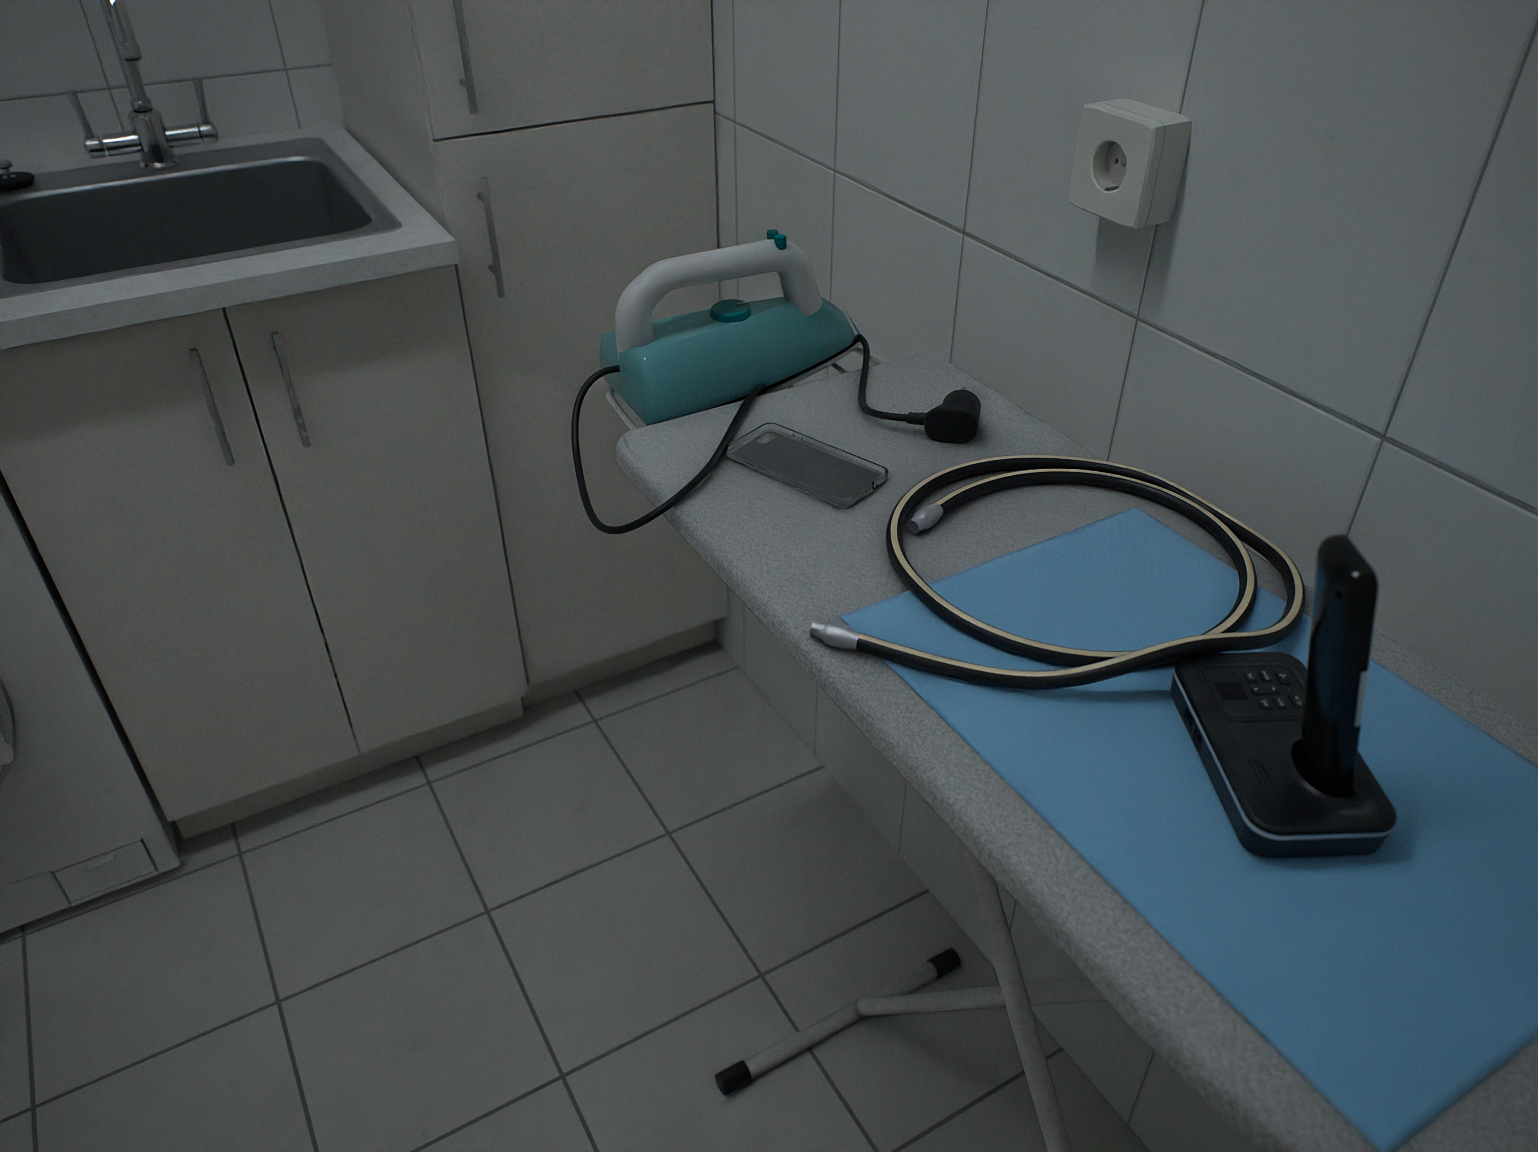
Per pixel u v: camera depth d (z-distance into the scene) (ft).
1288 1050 1.821
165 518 4.726
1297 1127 1.726
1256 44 2.697
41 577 4.574
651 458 3.334
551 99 4.696
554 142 4.796
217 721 5.357
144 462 4.564
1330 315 2.743
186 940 5.363
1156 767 2.328
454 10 4.334
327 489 5.026
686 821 5.967
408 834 5.889
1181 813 2.228
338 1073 4.829
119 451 4.492
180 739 5.306
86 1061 4.869
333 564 5.235
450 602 5.678
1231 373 3.052
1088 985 3.301
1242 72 2.751
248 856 5.769
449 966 5.254
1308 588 2.837
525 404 5.382
